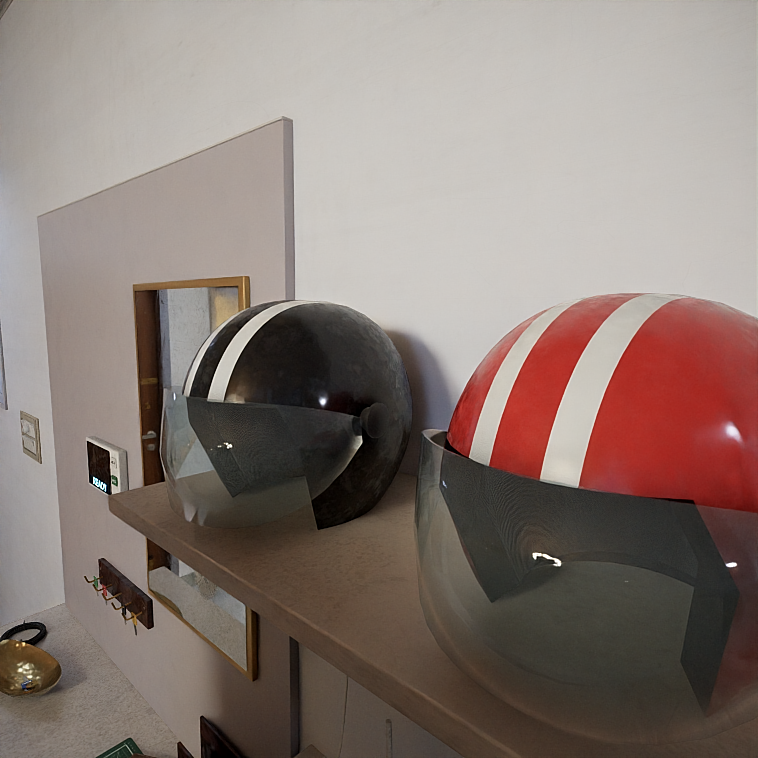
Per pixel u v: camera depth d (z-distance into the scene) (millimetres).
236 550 431
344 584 379
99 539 1388
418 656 300
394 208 621
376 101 625
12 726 1182
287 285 751
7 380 1995
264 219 767
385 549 436
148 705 1244
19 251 1725
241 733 951
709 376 224
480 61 527
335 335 457
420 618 338
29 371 1776
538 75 488
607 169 454
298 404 421
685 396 219
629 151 441
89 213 1230
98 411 1309
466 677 283
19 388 1885
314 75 694
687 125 411
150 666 1221
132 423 1170
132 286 1104
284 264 744
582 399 230
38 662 1370
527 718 255
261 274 784
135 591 1210
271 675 865
